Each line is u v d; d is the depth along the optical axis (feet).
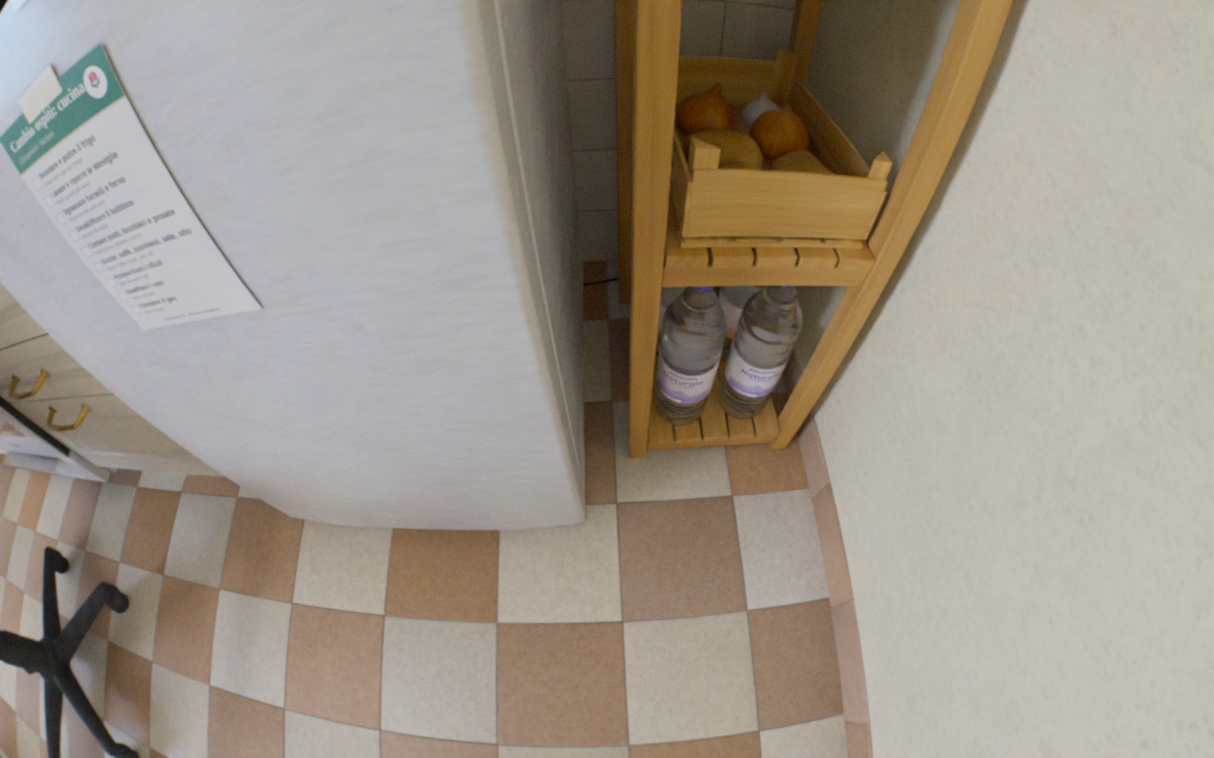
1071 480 0.849
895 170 1.578
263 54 0.455
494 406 1.342
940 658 1.319
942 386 1.442
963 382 1.324
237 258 0.765
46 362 1.191
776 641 2.204
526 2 0.876
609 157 2.859
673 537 2.528
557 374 1.460
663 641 2.230
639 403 2.237
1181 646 0.407
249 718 1.832
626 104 2.123
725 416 2.709
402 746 1.882
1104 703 0.574
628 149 2.350
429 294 0.939
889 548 1.778
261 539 2.448
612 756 1.910
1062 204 0.813
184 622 2.081
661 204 1.297
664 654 2.193
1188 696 0.336
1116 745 0.481
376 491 1.882
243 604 2.211
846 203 1.346
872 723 1.700
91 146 0.444
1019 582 1.001
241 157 0.585
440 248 0.844
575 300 2.435
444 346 1.088
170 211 0.624
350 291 0.890
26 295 0.675
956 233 1.283
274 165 0.615
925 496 1.541
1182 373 0.512
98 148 0.455
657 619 2.297
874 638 1.820
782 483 2.679
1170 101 0.397
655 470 2.739
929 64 1.203
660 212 1.321
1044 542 0.925
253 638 2.106
